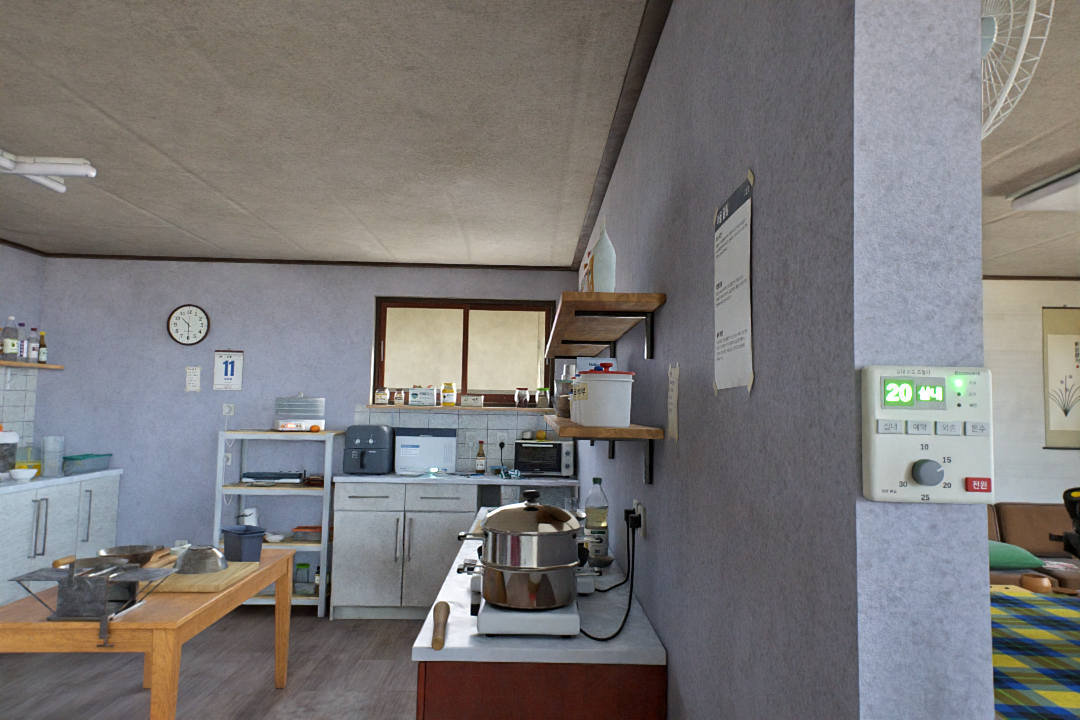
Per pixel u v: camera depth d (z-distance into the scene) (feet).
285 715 10.538
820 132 2.680
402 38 6.532
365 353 16.915
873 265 2.371
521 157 9.557
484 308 17.394
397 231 13.832
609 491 9.440
